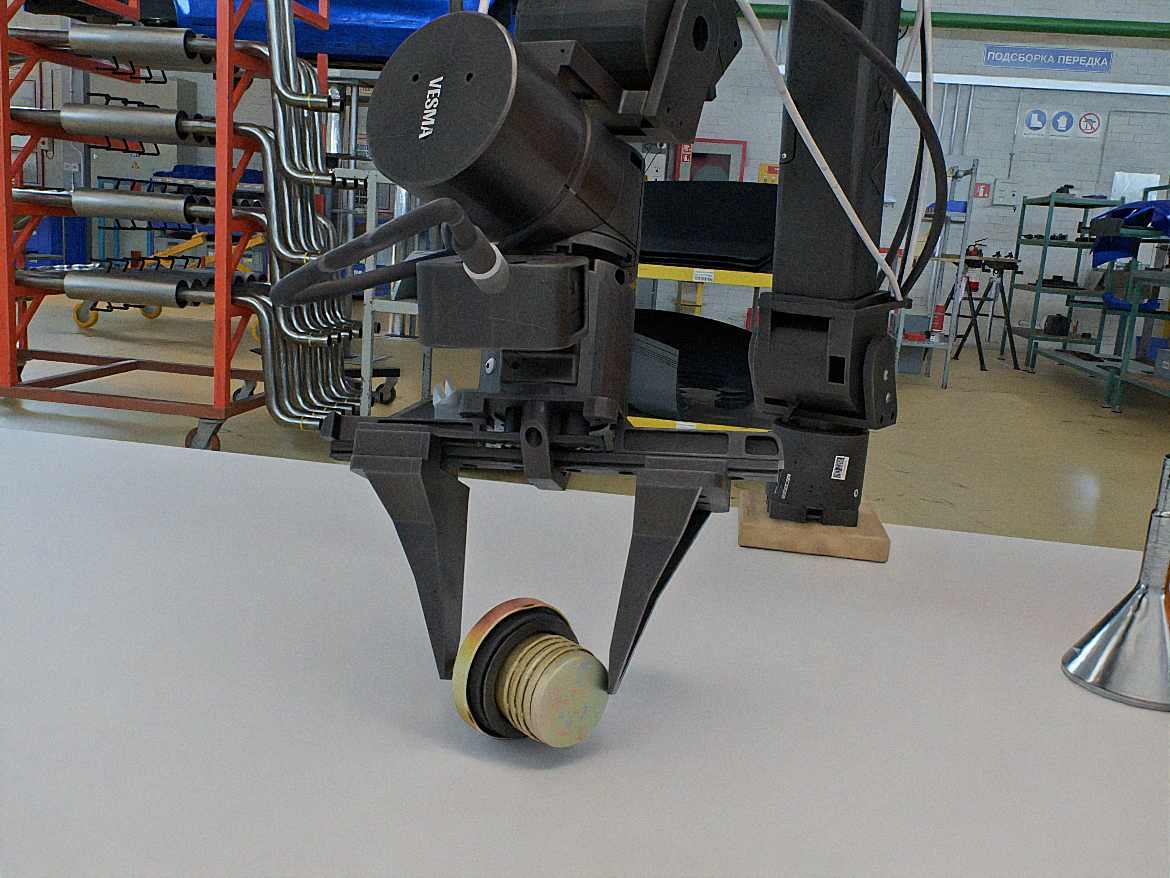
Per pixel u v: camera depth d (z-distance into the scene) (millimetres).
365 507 691
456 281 312
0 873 298
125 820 327
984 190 10218
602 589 568
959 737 426
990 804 376
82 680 418
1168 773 409
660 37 399
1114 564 689
